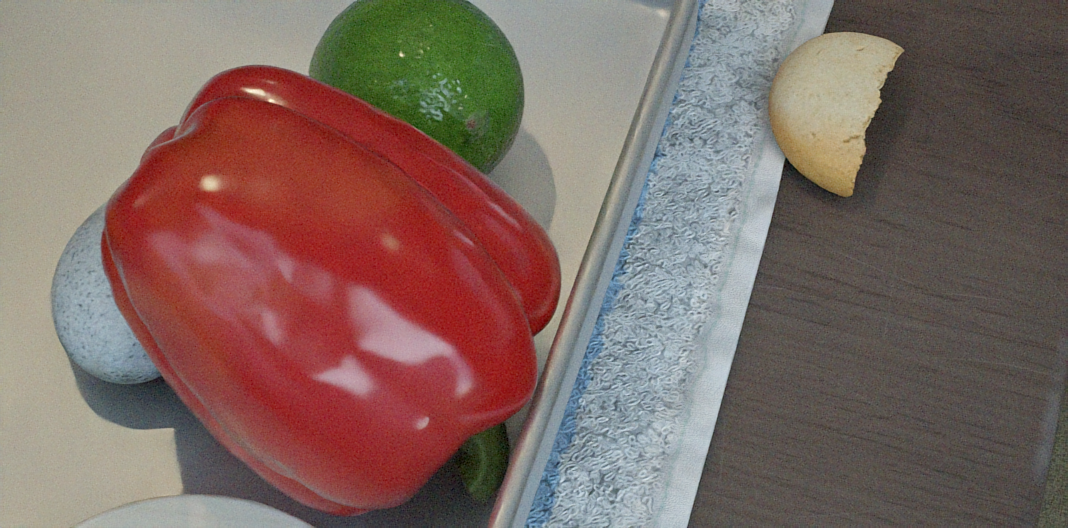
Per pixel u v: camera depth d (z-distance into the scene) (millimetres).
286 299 636
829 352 738
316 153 646
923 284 751
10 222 754
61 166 765
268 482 673
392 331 637
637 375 728
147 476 708
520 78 735
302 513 702
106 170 765
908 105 787
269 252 637
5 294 741
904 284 751
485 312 645
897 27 803
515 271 666
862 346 739
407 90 715
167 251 639
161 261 639
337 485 650
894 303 747
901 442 722
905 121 783
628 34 794
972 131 781
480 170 732
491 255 663
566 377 705
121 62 787
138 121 775
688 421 720
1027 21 805
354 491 651
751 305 747
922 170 773
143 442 714
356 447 642
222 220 638
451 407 644
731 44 794
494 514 644
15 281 743
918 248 758
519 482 649
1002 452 720
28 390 723
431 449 648
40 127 773
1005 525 708
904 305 747
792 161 763
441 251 644
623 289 744
